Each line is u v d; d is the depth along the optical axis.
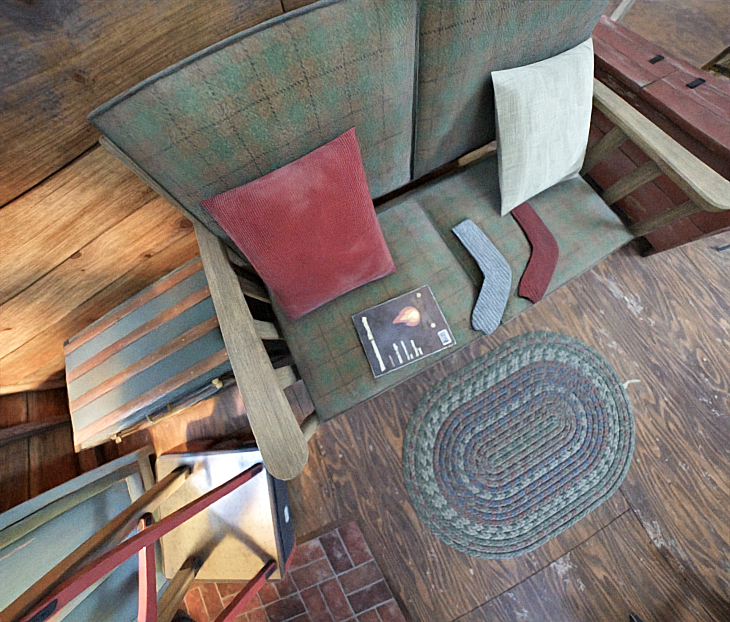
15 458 0.771
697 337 0.861
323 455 0.907
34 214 0.382
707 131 0.624
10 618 0.295
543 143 0.504
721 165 0.635
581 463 0.803
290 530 0.767
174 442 0.970
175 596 0.549
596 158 0.632
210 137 0.338
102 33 0.255
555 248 0.607
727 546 0.688
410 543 0.798
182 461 0.769
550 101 0.455
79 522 0.610
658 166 0.487
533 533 0.759
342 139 0.415
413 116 0.499
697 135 0.639
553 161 0.536
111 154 0.381
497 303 0.585
